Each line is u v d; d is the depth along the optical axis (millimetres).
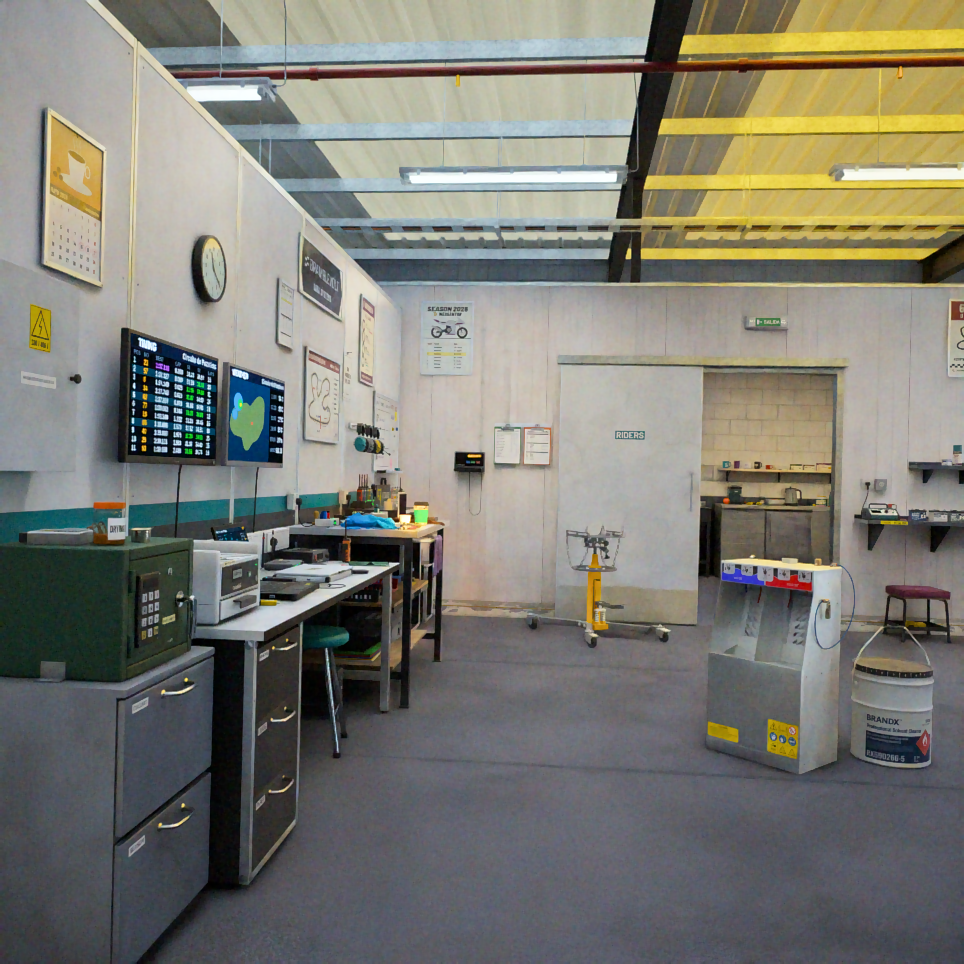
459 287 7582
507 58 6086
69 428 2394
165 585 2225
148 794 2070
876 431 7249
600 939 2297
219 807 2497
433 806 3190
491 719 4350
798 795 3395
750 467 11345
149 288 3078
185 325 3373
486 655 5901
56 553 2025
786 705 3683
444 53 6172
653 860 2782
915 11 5659
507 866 2714
